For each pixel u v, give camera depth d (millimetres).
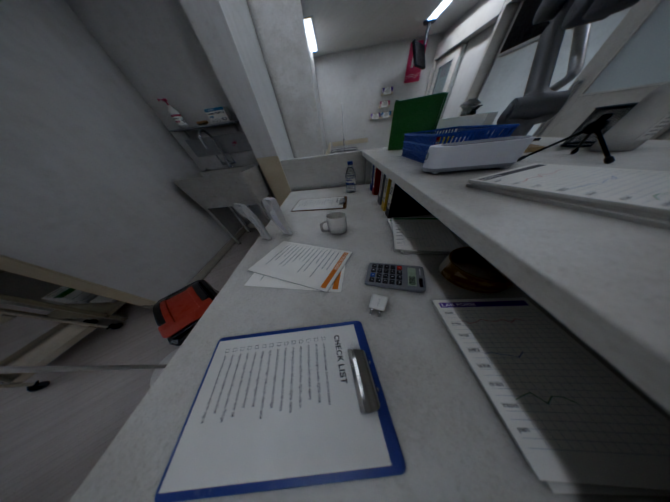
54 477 662
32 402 887
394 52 3097
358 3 1958
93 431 762
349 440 208
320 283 428
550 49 403
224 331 354
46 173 781
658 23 988
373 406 222
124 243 1034
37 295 1315
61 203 815
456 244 480
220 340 336
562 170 273
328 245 578
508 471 180
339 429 216
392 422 217
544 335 272
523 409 208
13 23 734
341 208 833
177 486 194
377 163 631
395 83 3441
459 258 446
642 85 1048
